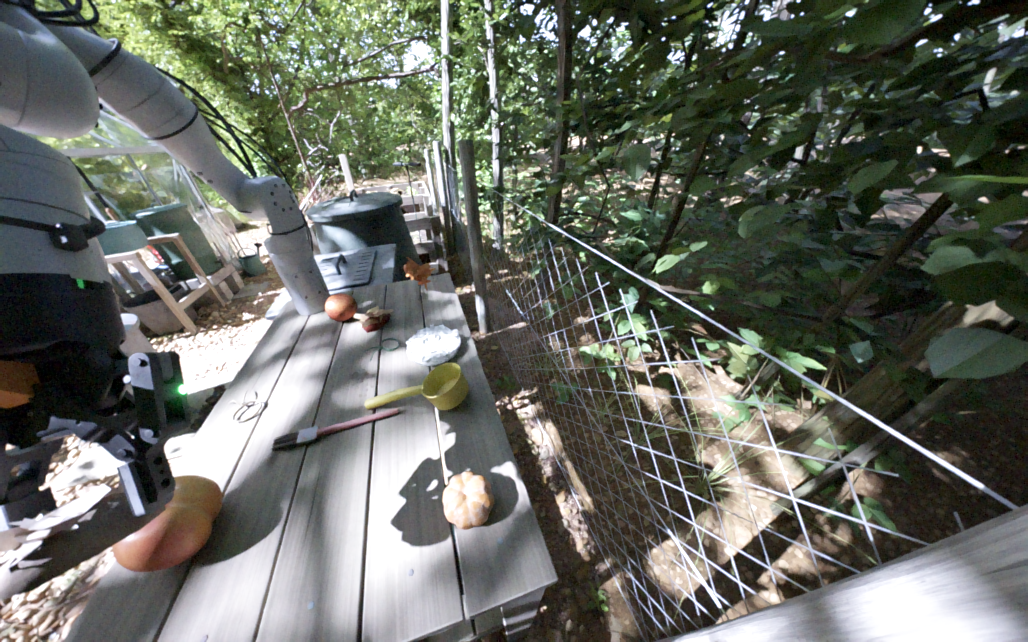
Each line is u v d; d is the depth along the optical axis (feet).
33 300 0.452
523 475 3.607
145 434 0.513
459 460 1.192
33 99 0.529
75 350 0.500
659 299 6.265
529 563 0.877
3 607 2.489
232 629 0.751
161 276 8.707
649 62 2.358
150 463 0.531
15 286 0.438
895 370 2.187
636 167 2.288
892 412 2.478
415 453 1.228
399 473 1.153
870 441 2.167
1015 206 0.859
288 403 1.488
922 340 2.222
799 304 3.379
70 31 0.931
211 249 7.824
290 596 0.815
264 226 16.317
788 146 2.061
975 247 1.018
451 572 0.867
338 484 1.114
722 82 2.673
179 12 10.266
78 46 0.944
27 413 0.467
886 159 1.629
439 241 7.061
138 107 1.131
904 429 1.967
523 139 10.290
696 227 3.957
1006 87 1.571
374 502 1.057
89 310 0.520
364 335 1.990
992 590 0.411
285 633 0.745
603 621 2.389
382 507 1.041
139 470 0.520
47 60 0.534
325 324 2.140
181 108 1.250
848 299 2.644
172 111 1.220
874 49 1.831
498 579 0.845
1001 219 0.911
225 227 15.267
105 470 3.675
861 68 1.479
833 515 2.785
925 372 2.220
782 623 0.798
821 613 0.690
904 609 0.522
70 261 0.509
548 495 3.389
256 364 1.767
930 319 2.196
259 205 1.735
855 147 1.736
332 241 4.400
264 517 1.011
